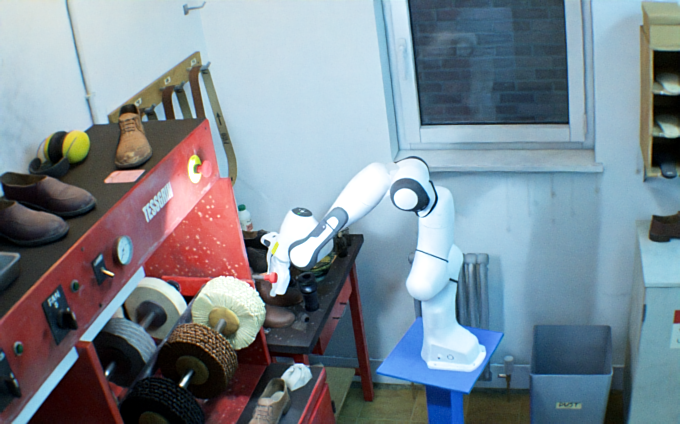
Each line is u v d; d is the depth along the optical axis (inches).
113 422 61.89
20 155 75.21
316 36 112.45
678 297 96.36
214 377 75.79
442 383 97.39
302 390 90.81
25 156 76.05
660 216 105.61
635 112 105.20
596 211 114.05
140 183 68.80
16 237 59.65
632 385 106.93
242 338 84.12
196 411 68.76
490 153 117.87
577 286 120.95
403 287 129.41
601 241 116.15
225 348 75.97
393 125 120.15
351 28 110.53
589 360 118.30
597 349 117.05
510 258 121.70
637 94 103.88
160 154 74.01
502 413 128.50
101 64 89.76
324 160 121.90
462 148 120.37
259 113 120.86
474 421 127.81
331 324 110.53
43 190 64.02
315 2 109.96
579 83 109.60
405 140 122.22
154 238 71.27
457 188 118.35
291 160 123.39
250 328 83.06
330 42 112.37
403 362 102.45
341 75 114.43
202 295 82.46
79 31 83.44
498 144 118.49
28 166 76.61
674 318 97.96
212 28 115.90
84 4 85.31
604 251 116.81
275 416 84.80
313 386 91.26
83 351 58.46
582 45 106.81
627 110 105.41
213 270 90.73
